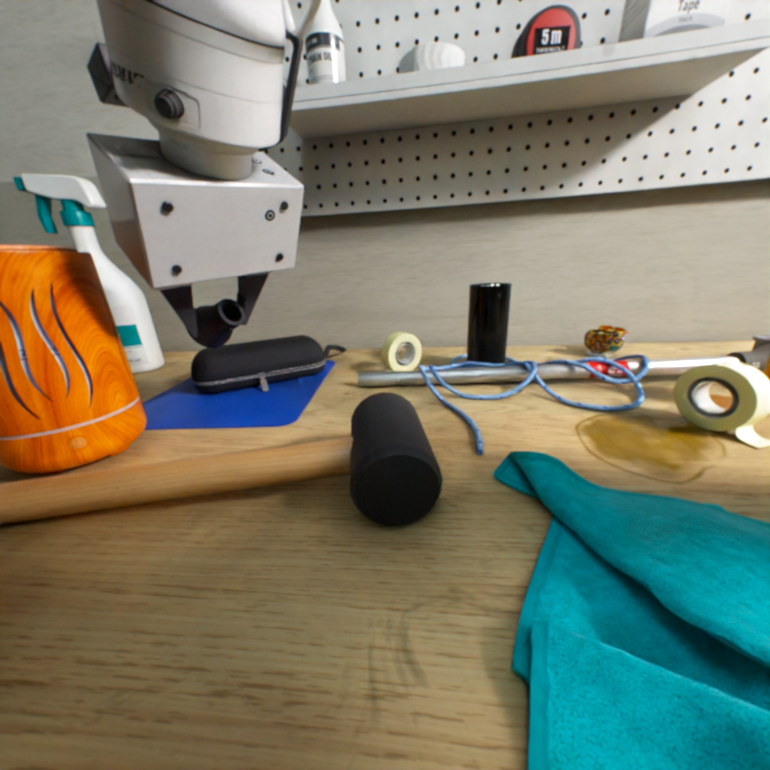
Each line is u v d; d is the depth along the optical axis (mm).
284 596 162
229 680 131
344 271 585
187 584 171
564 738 108
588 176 479
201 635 147
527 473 216
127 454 296
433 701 122
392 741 113
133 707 125
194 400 406
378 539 192
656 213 503
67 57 526
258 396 408
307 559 181
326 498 227
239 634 147
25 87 548
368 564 176
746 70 425
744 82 429
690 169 464
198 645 144
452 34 444
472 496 222
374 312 604
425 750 110
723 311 538
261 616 154
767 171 456
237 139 197
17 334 231
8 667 141
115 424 279
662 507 183
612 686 113
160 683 132
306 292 606
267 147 233
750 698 111
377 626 147
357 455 195
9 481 267
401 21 446
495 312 424
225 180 224
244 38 174
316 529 201
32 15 514
